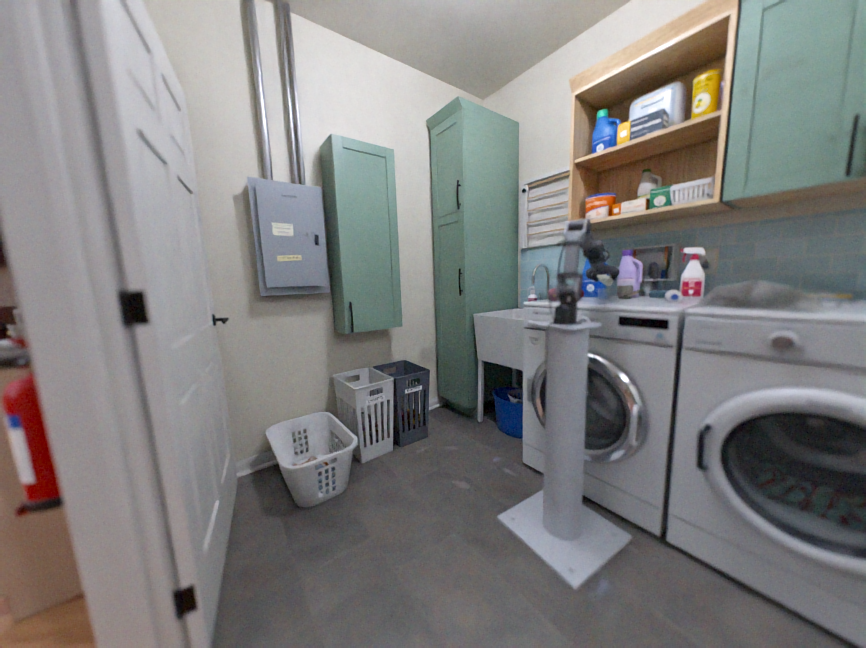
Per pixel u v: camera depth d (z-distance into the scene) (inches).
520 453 76.26
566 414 47.24
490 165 88.96
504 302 98.46
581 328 44.27
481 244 89.81
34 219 25.76
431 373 103.79
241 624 39.88
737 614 39.01
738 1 47.97
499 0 68.11
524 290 101.18
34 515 41.14
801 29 43.53
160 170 38.49
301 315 76.79
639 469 51.01
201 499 40.55
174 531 33.42
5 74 24.22
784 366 36.72
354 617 40.24
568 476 48.59
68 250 26.74
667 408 46.83
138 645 32.59
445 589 43.46
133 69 33.09
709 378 42.43
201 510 40.03
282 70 69.31
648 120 60.08
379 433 76.19
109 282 28.75
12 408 32.22
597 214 70.45
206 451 45.59
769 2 45.37
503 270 96.71
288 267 69.41
